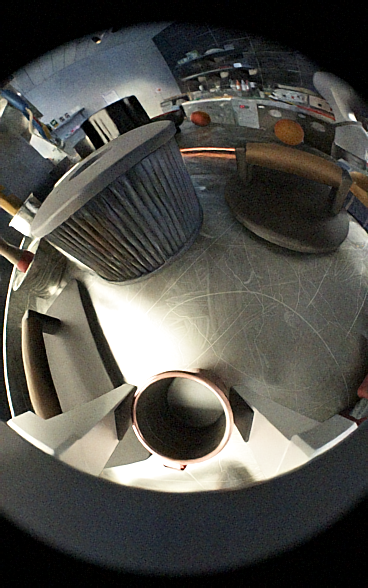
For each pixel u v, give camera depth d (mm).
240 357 96
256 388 85
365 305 64
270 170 123
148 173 72
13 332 150
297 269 98
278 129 126
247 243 120
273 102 472
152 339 122
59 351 143
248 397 61
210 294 118
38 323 122
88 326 137
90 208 69
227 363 98
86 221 77
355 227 79
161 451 55
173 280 133
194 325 114
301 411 66
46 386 87
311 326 83
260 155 85
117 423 51
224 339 104
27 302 204
